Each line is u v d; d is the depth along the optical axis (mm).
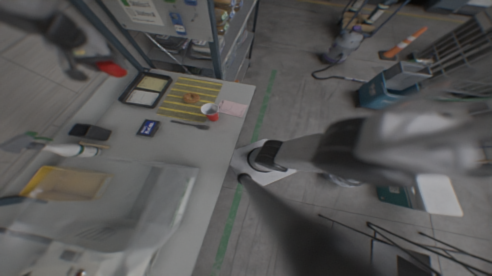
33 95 448
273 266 1142
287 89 1866
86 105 581
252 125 1641
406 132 161
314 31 2373
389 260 829
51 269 340
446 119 163
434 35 2424
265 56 2102
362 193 1381
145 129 613
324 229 84
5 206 452
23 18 182
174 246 470
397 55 2194
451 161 142
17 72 405
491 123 81
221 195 1338
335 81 1946
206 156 592
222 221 1255
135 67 733
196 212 510
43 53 440
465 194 1404
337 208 1322
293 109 1745
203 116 666
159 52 800
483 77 99
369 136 173
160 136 622
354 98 1839
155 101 662
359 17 2148
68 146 478
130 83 694
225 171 570
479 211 1347
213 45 607
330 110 1754
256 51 2139
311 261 73
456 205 1035
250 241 1203
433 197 1053
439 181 1101
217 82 750
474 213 1339
